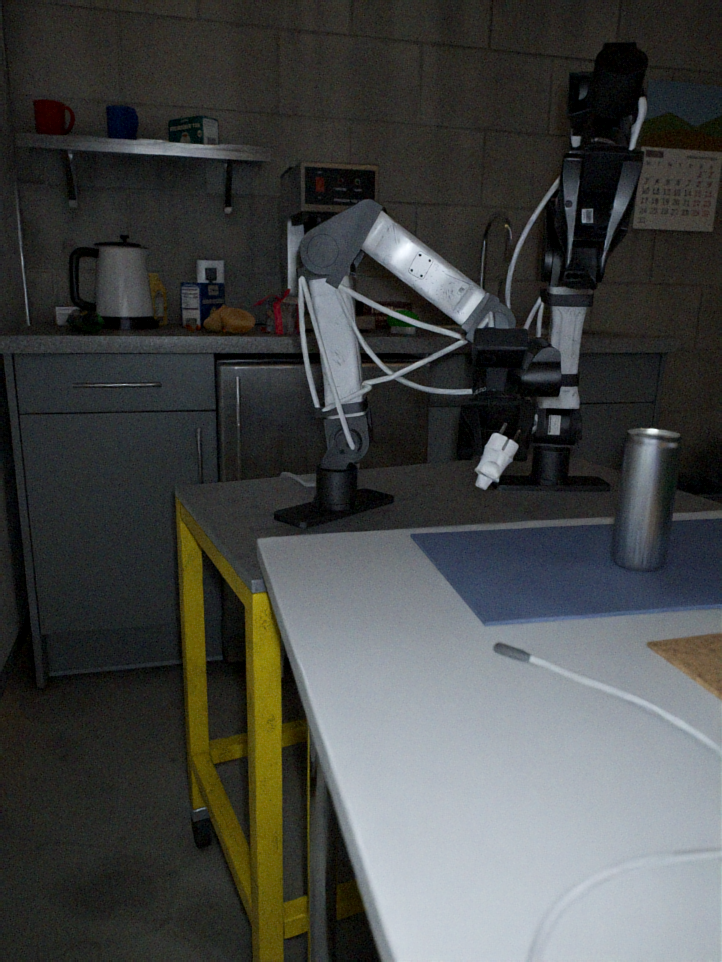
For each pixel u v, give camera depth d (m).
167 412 1.846
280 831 0.961
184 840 1.429
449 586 0.759
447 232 2.486
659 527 0.778
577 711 0.539
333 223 0.989
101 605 1.930
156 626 2.048
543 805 0.440
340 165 1.918
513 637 0.651
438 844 0.407
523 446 0.993
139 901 1.286
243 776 1.618
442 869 0.390
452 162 2.431
